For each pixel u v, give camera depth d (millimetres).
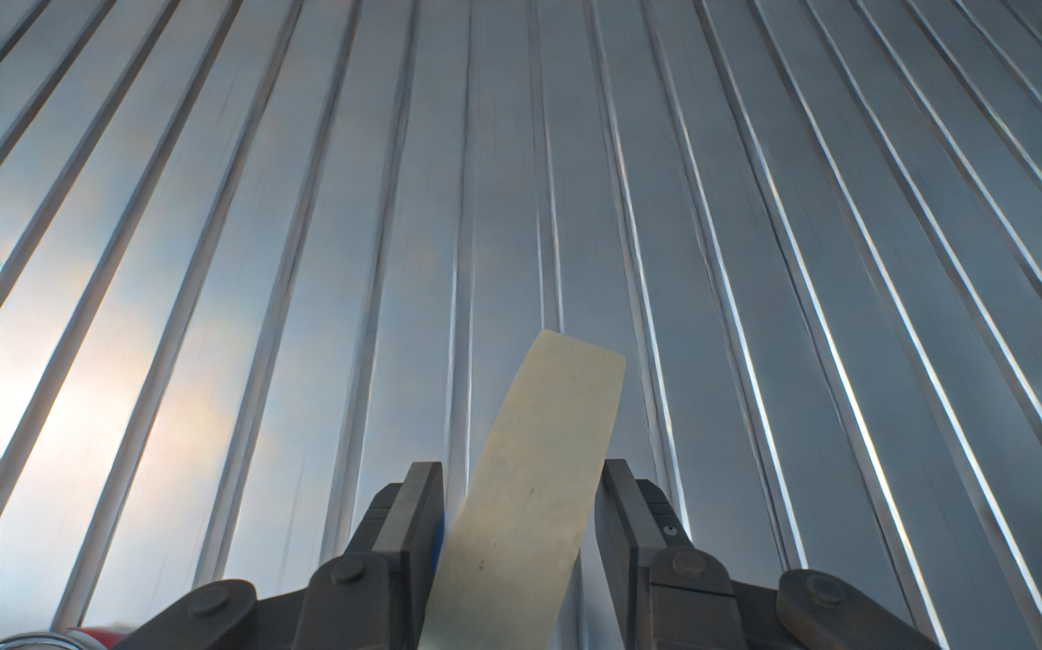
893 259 275
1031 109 348
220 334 234
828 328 250
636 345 242
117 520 203
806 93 346
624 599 89
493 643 95
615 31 374
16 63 325
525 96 331
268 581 184
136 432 214
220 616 68
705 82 347
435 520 110
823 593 70
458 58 349
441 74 339
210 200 274
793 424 224
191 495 198
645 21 404
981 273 272
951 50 381
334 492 202
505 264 261
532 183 292
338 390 223
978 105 356
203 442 209
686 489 208
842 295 261
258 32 353
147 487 199
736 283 262
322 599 71
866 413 228
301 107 316
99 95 313
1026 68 373
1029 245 284
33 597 179
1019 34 396
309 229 267
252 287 248
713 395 229
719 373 235
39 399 217
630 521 92
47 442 206
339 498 208
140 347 229
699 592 72
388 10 374
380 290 264
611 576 102
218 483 201
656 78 347
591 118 323
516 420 107
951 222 291
